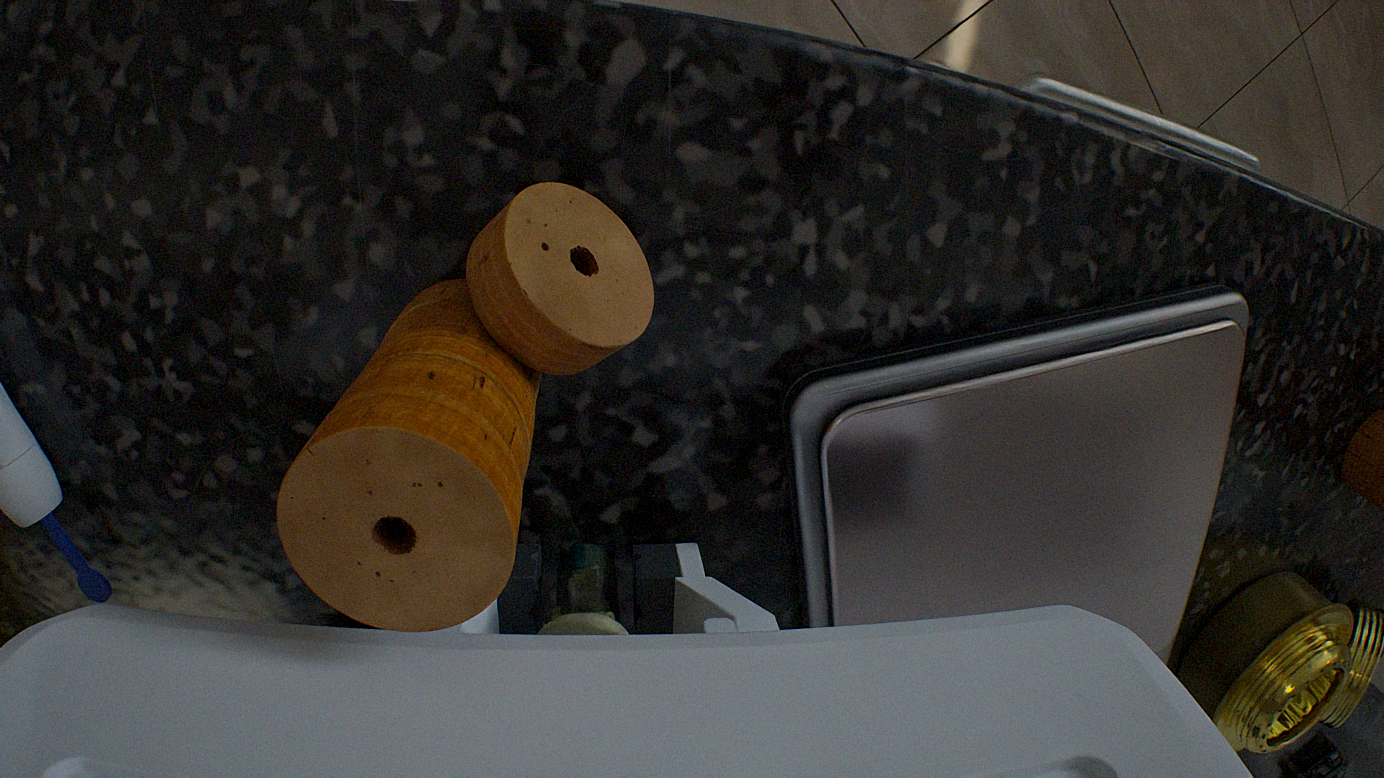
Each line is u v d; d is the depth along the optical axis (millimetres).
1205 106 1025
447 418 88
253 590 163
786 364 155
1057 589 173
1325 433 189
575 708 94
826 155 137
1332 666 181
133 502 149
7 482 125
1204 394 154
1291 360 174
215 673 91
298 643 101
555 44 123
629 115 130
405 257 136
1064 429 152
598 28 123
